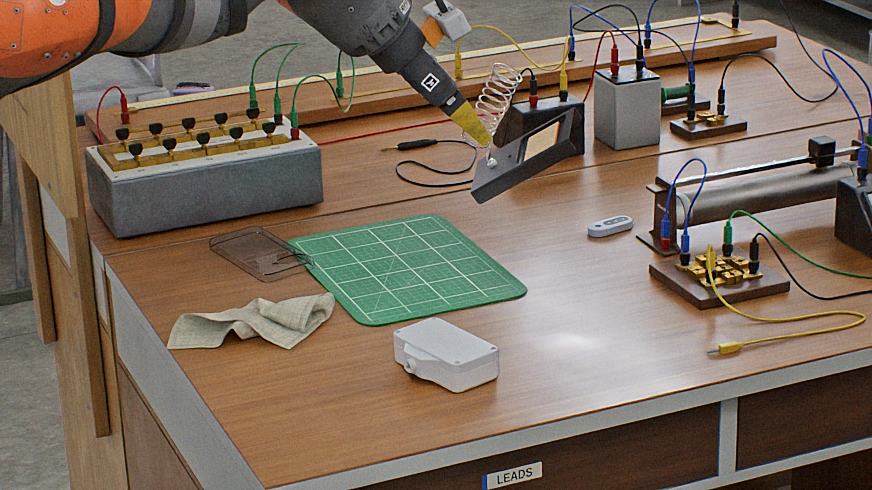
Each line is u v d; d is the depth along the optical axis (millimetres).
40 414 3759
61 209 2416
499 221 2488
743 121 2790
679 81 3026
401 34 2048
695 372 2057
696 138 2762
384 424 1967
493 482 1985
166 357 2173
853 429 2164
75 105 4242
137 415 2400
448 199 2569
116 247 2445
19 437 3671
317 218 2518
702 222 2387
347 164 2711
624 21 6279
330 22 2013
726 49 3116
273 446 1930
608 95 2713
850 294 2230
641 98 2709
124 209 2442
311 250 2407
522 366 2084
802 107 2885
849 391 2142
